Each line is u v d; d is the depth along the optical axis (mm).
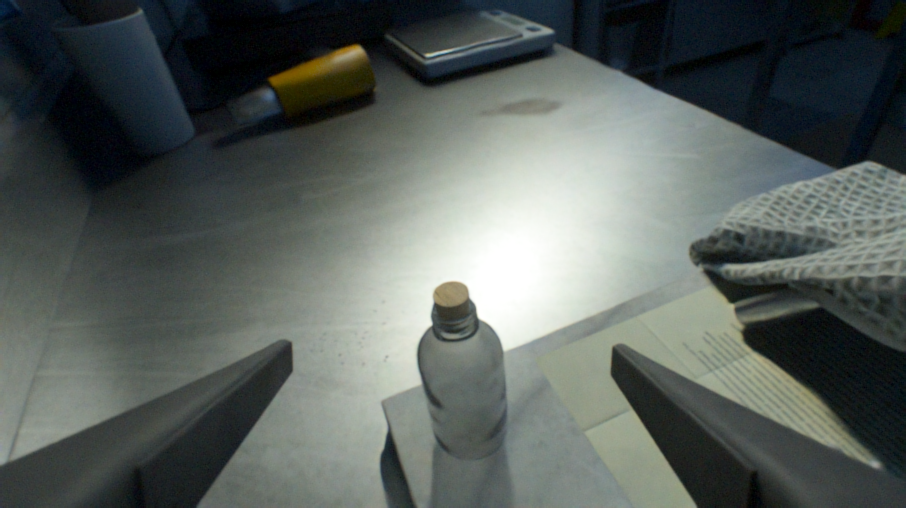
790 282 271
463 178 505
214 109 713
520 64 753
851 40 3163
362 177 524
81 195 510
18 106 501
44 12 651
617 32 2528
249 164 569
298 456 281
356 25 878
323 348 342
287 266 416
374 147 576
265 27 826
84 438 90
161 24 1515
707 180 464
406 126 614
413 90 706
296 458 280
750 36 2824
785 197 344
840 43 3139
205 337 360
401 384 313
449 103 659
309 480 269
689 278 332
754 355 280
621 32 2527
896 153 1664
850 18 3114
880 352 275
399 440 257
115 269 433
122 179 565
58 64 636
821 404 253
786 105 2527
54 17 679
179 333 365
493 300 365
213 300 391
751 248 315
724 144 514
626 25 2501
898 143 1713
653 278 369
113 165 596
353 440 286
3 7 402
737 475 90
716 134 532
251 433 295
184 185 542
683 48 2669
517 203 461
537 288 371
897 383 259
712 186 456
